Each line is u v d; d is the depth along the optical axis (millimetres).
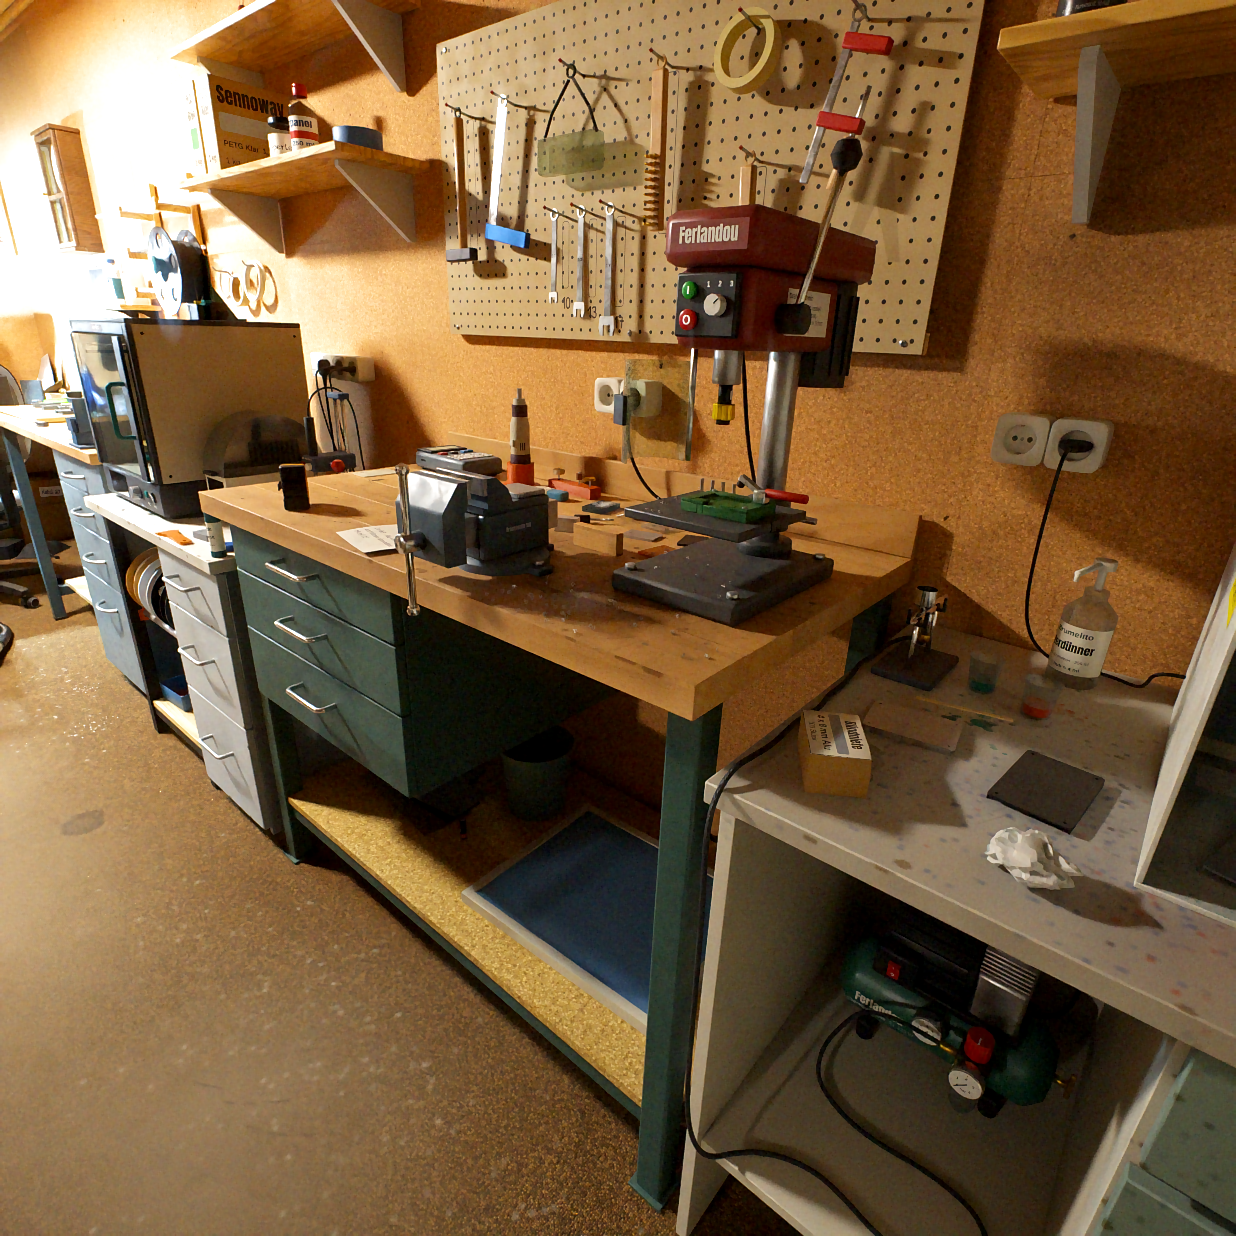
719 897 779
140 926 1505
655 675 710
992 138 915
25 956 1423
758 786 700
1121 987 497
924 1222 857
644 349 1353
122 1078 1201
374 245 1800
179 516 1748
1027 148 895
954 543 1081
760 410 1231
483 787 1697
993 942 551
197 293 1795
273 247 2046
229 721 1662
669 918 859
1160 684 956
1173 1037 525
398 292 1788
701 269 776
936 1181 897
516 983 1190
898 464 1104
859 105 981
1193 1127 501
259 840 1770
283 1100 1178
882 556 1117
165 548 1592
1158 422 883
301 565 1214
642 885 1384
